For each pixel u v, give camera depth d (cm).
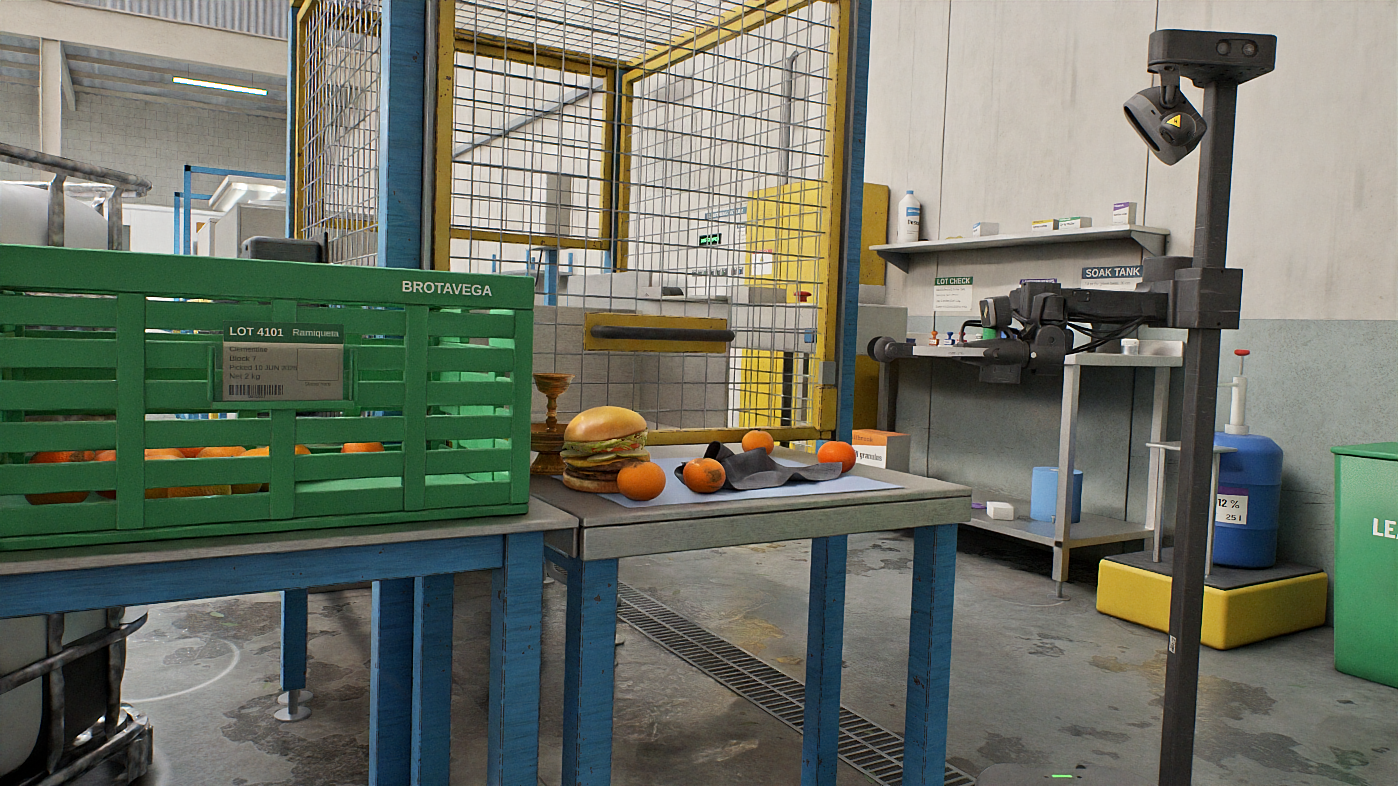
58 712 166.3
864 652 281.2
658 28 743.0
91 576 82.7
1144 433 385.5
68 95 1850.7
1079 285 412.1
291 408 89.9
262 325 88.7
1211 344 152.3
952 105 476.3
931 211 488.6
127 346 83.7
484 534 98.2
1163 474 322.8
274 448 90.5
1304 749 224.1
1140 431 387.0
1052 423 424.1
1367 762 218.3
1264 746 225.0
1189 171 369.4
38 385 80.9
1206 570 309.6
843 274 170.2
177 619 288.3
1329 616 325.8
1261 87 345.9
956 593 349.8
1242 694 258.3
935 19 486.5
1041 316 146.4
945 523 132.4
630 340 149.7
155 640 269.3
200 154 2097.3
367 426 95.0
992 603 338.3
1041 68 429.7
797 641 288.9
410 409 96.8
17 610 80.1
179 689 235.2
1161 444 315.8
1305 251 332.8
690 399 195.6
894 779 200.8
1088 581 374.5
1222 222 151.2
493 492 102.2
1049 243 425.7
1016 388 441.4
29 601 80.5
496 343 109.5
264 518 90.7
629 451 119.8
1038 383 430.7
